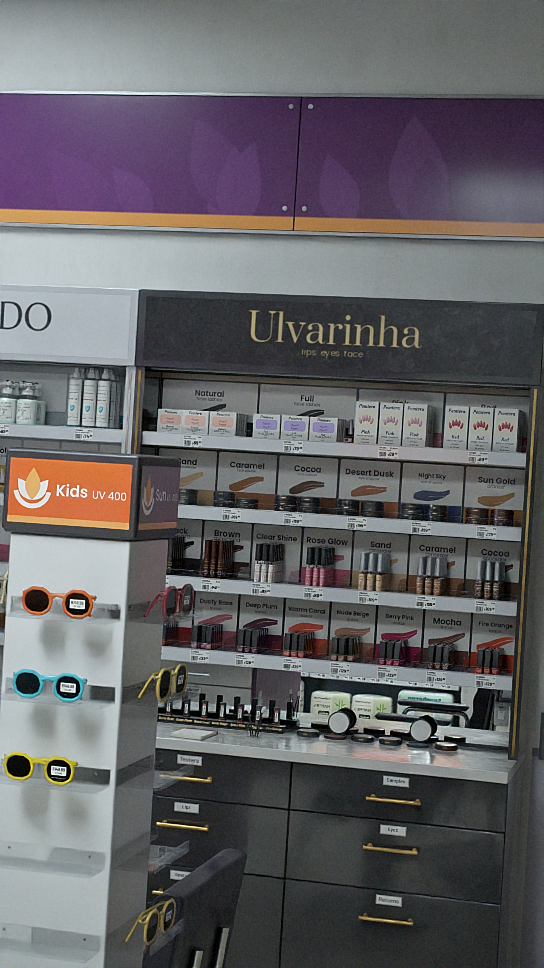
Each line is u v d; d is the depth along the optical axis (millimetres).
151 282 5828
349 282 5669
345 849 5207
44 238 5918
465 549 5532
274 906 5256
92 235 5878
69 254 5897
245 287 5751
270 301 5498
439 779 5142
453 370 5360
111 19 5867
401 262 5630
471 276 5576
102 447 5820
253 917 5271
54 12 5915
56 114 5891
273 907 5257
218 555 5573
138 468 2507
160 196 5802
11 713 2557
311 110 5683
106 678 2523
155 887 5345
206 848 5308
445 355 5366
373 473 5603
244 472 5704
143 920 2541
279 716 5579
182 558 5717
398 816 5170
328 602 5635
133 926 2574
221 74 5776
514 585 5495
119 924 2575
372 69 5657
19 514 2545
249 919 5274
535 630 5520
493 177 5542
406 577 5576
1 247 5955
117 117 5840
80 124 5870
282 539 5673
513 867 5381
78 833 2531
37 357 5681
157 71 5828
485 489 5519
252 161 5729
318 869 5225
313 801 5230
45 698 2507
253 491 5697
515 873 5449
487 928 5106
